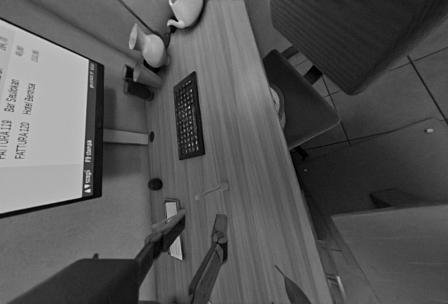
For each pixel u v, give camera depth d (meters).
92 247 0.402
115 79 0.592
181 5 0.366
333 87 0.739
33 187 0.273
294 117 0.457
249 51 0.290
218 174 0.330
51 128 0.314
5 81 0.278
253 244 0.261
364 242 0.176
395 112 0.594
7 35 0.296
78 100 0.369
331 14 0.212
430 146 0.525
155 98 0.600
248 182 0.275
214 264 0.066
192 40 0.434
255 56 0.280
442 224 0.141
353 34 0.199
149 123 0.630
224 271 0.303
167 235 0.095
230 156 0.309
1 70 0.277
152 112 0.614
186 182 0.415
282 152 0.235
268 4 0.570
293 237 0.217
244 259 0.272
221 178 0.323
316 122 0.415
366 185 0.631
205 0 0.400
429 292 0.143
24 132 0.281
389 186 0.586
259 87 0.270
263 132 0.260
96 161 0.368
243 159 0.286
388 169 0.591
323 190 0.735
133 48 0.425
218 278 0.313
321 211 0.735
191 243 0.384
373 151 0.622
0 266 0.283
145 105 0.675
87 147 0.359
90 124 0.378
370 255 0.172
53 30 0.458
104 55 0.579
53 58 0.349
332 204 0.707
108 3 0.471
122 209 0.489
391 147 0.588
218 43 0.354
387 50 0.173
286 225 0.225
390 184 0.585
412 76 0.569
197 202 0.376
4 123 0.264
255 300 0.253
